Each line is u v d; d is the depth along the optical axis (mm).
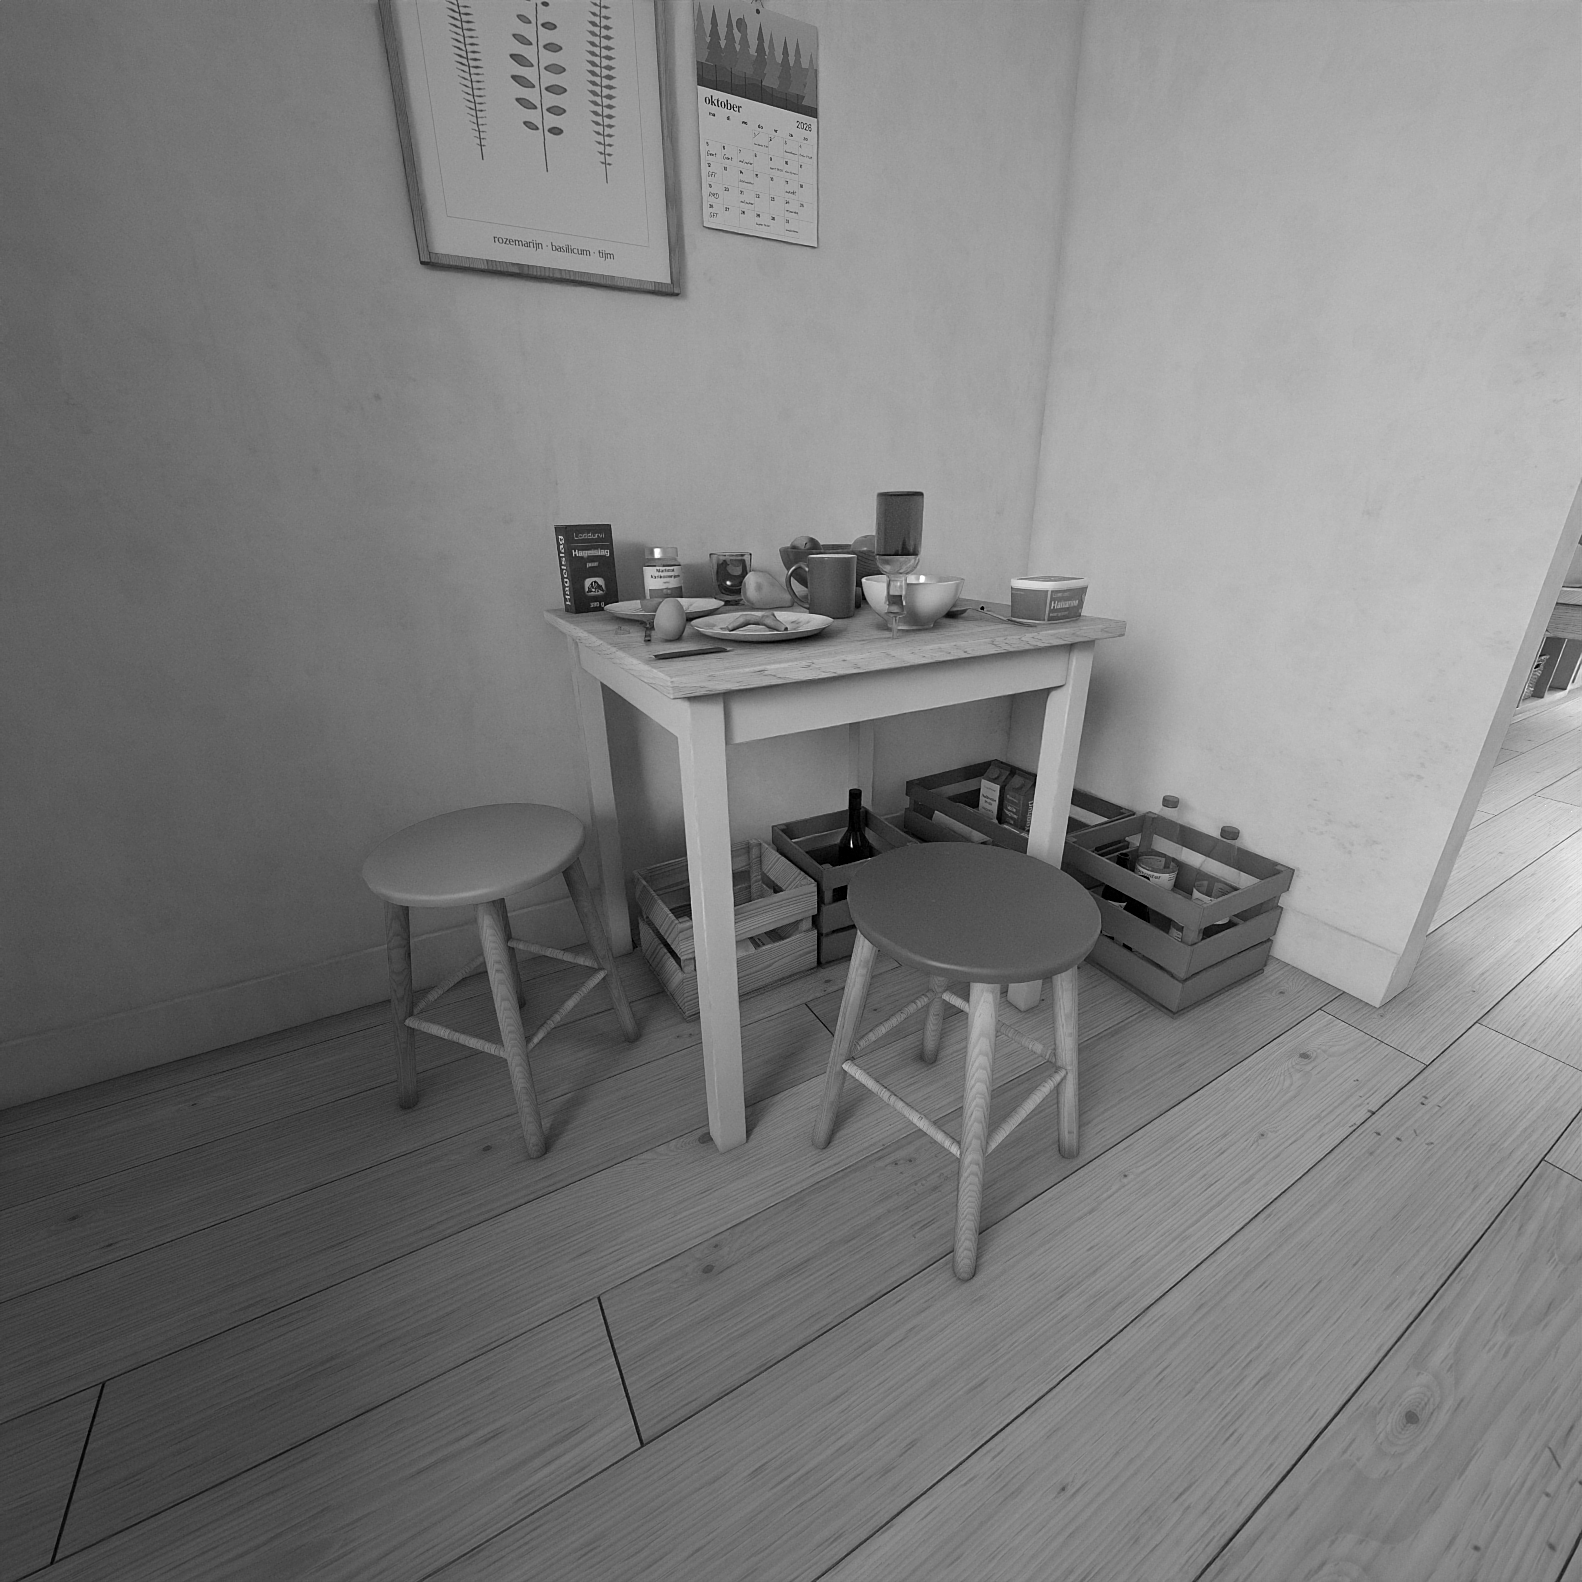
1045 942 780
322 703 1180
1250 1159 1020
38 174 831
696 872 870
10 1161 1032
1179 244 1372
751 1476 687
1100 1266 879
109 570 990
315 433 1056
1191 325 1386
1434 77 1002
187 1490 671
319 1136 1081
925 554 1698
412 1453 704
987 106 1400
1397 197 1071
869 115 1295
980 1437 714
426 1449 708
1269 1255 885
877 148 1323
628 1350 797
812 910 1397
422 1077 1197
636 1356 791
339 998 1343
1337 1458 686
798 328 1366
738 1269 885
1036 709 1951
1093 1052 1233
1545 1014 1293
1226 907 1256
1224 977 1352
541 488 1237
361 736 1226
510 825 1094
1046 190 1531
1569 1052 1200
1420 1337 787
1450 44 978
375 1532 645
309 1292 857
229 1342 801
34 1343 795
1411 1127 1064
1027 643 965
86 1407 736
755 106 1192
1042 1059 1220
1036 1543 635
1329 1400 733
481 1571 621
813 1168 1023
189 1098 1152
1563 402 963
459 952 1433
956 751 1976
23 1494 663
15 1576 607
